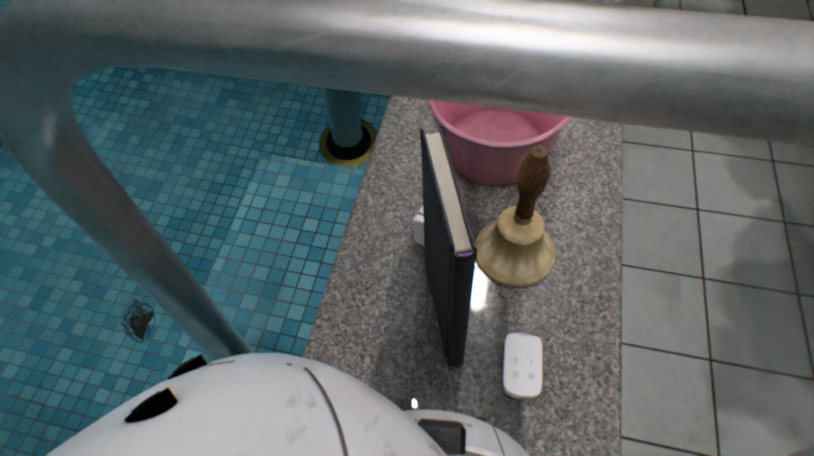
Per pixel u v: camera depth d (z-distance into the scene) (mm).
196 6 189
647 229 1330
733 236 1306
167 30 193
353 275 552
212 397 60
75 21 201
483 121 658
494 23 171
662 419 1083
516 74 173
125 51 204
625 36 164
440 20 174
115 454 50
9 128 271
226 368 69
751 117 165
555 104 179
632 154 1464
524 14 171
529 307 522
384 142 652
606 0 782
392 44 178
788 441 1049
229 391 61
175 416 56
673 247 1298
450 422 128
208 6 188
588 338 502
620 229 567
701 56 160
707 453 1045
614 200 586
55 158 299
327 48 183
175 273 434
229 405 58
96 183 333
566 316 515
